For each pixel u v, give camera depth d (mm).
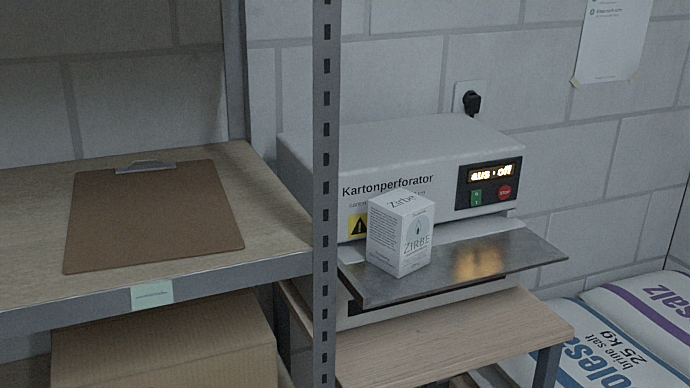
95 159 1116
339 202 1040
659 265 1989
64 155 1113
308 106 1267
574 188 1685
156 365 893
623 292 1735
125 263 793
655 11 1543
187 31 1111
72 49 1048
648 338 1608
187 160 1121
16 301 720
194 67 1143
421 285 994
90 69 1073
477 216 1219
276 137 1188
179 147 1179
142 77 1113
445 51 1347
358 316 1106
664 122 1723
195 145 1190
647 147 1736
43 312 726
